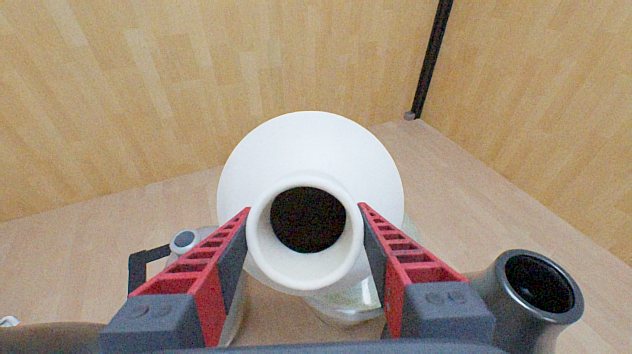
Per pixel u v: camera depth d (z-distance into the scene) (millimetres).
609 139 568
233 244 111
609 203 597
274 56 708
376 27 780
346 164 169
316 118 185
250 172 174
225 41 638
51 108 573
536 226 675
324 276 132
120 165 709
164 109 672
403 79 943
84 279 562
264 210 138
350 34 759
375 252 109
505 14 684
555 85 629
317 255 163
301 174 131
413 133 983
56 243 626
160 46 589
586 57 565
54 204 697
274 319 509
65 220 676
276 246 156
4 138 569
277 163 169
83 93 581
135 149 701
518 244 635
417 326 68
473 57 794
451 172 825
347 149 174
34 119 572
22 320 500
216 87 693
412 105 1038
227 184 185
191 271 95
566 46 591
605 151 579
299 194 321
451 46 849
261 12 632
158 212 699
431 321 66
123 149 688
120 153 691
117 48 560
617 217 591
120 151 688
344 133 180
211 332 87
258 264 130
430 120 1015
